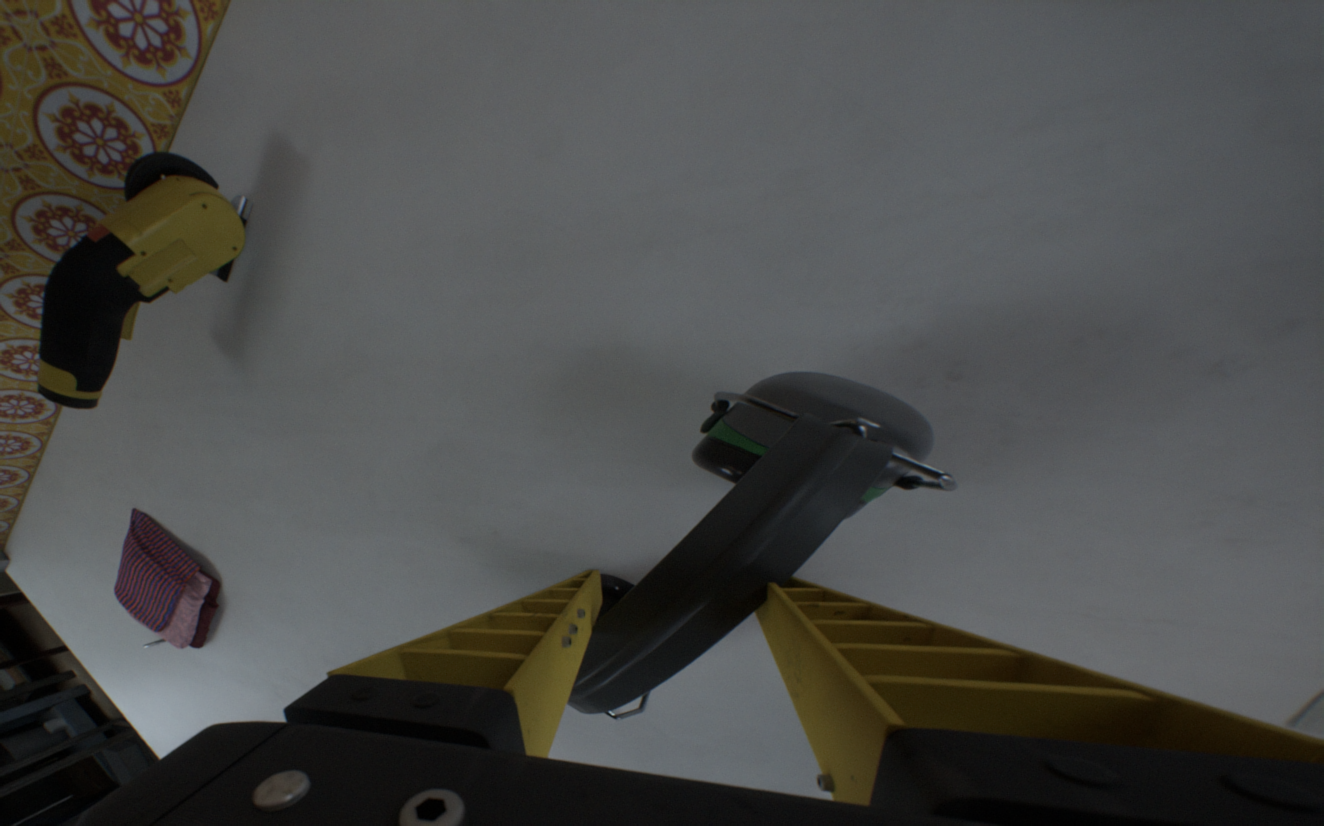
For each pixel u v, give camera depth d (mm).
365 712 70
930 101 200
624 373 292
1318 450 189
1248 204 176
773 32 212
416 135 295
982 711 62
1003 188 200
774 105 221
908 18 194
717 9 217
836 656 73
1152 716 55
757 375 262
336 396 399
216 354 443
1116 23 174
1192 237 184
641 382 290
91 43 306
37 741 2757
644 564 332
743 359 262
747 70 220
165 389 496
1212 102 171
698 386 277
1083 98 183
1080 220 194
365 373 377
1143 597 227
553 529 354
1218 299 186
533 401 324
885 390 241
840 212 224
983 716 62
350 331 369
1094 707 57
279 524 494
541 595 134
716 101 229
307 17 298
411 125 294
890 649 75
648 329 278
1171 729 54
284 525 491
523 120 267
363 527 441
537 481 345
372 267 341
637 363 287
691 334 269
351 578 475
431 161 297
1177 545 215
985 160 199
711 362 270
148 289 344
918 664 74
